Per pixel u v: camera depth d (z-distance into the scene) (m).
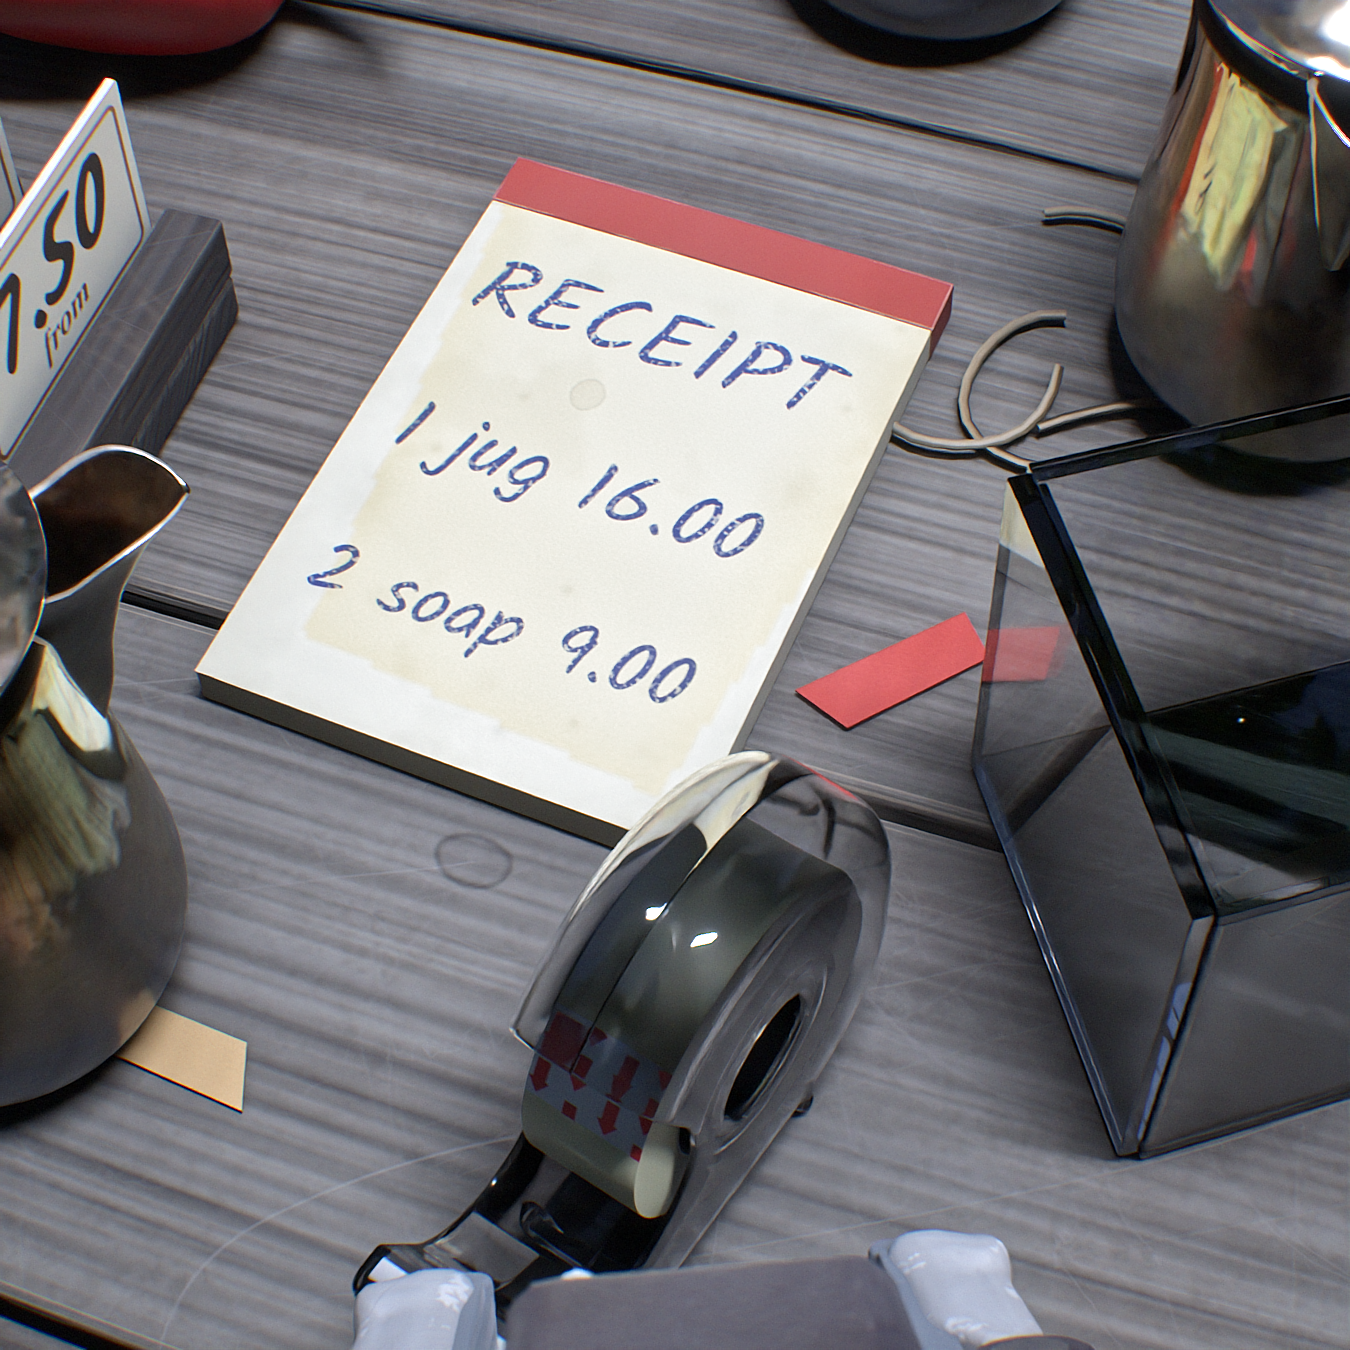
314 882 0.415
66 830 0.350
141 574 0.452
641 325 0.471
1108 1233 0.378
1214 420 0.444
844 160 0.507
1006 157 0.507
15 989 0.358
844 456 0.453
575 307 0.474
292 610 0.436
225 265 0.471
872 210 0.499
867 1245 0.378
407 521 0.446
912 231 0.496
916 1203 0.382
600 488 0.449
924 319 0.470
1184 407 0.448
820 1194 0.383
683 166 0.507
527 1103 0.342
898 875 0.414
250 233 0.499
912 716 0.432
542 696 0.425
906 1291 0.230
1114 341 0.479
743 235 0.483
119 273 0.458
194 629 0.444
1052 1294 0.373
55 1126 0.391
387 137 0.513
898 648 0.438
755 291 0.475
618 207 0.488
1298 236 0.407
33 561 0.328
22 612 0.324
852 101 0.517
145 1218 0.382
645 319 0.472
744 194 0.502
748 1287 0.140
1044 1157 0.386
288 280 0.491
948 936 0.408
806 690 0.434
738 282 0.477
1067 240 0.494
